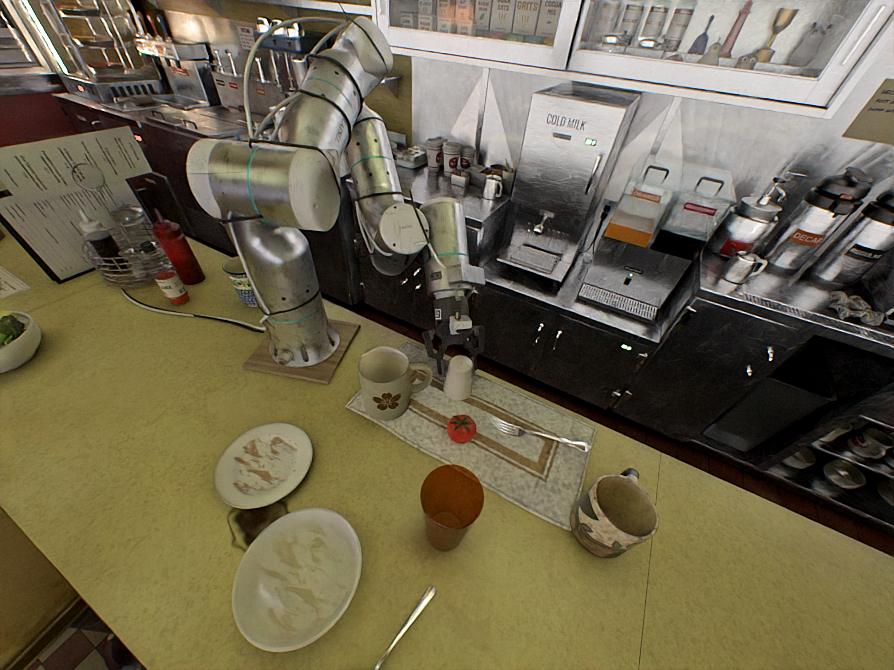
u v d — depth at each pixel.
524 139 1.340
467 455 0.643
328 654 0.437
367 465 0.620
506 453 0.652
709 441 1.681
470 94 1.747
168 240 0.859
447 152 1.749
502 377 2.041
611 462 0.659
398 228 0.648
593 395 1.774
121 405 0.671
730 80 1.076
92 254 0.925
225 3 2.108
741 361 1.310
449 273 0.670
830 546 0.576
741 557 0.554
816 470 1.608
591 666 0.447
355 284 2.190
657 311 1.550
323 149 0.551
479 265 1.683
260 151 0.497
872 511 1.484
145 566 0.489
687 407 1.549
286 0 1.729
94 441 0.615
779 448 1.503
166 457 0.604
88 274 0.956
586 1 1.125
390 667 0.433
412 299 2.027
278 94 2.217
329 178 0.539
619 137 1.300
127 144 0.854
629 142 1.548
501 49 1.284
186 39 2.421
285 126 0.547
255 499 0.548
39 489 0.552
